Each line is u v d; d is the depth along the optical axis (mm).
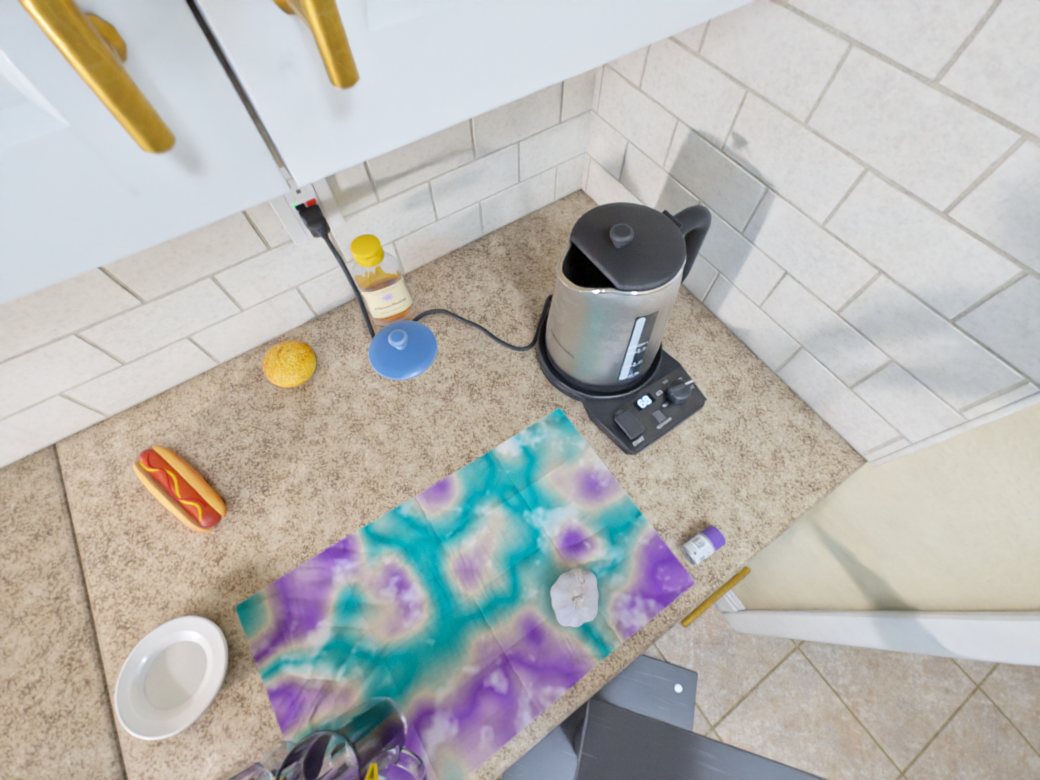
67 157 160
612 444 631
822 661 1283
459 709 492
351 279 571
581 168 818
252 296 631
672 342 707
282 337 714
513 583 550
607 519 584
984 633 590
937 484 555
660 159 656
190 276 560
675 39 543
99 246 185
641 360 586
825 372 600
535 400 663
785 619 1022
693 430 640
